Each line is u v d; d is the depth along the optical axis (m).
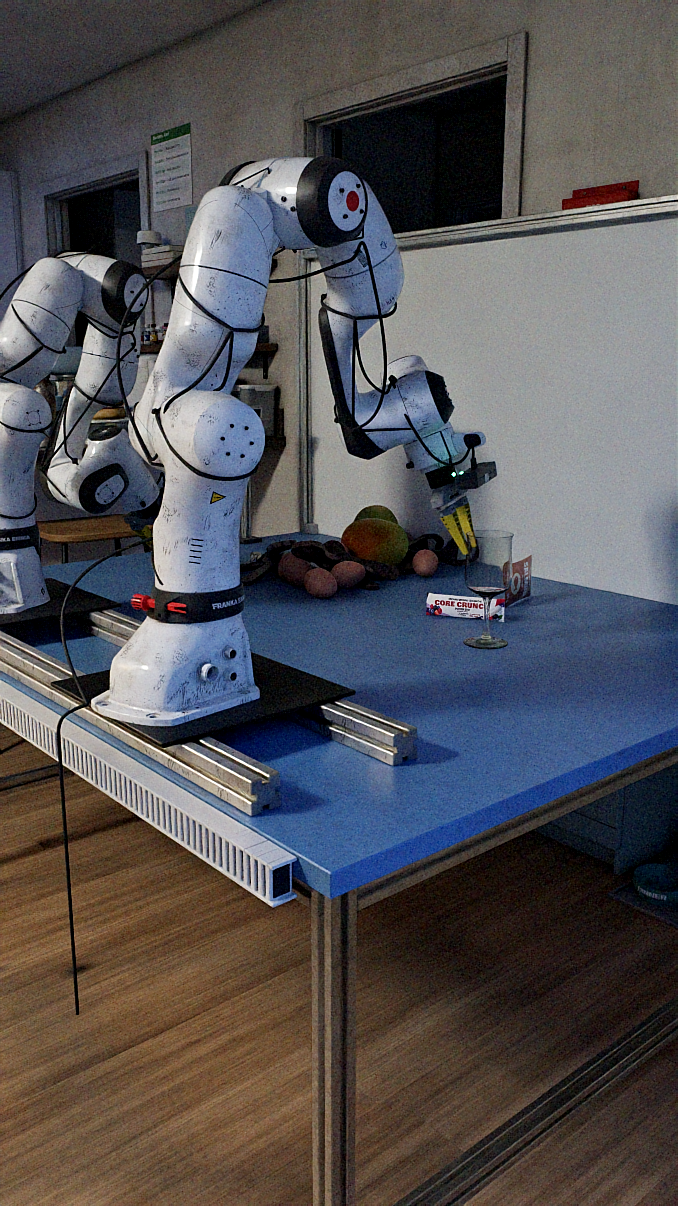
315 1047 1.010
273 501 3.850
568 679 1.499
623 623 1.823
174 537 1.220
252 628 1.788
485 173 4.803
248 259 1.177
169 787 1.123
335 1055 0.993
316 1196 1.053
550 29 2.608
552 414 2.121
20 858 2.410
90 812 2.657
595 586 2.103
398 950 2.032
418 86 2.965
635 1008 1.849
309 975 1.949
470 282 2.238
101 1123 1.569
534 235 2.087
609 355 1.993
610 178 2.542
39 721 1.336
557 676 1.513
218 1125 1.565
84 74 4.291
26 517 1.724
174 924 2.126
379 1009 1.846
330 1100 1.004
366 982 1.927
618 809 2.278
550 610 1.919
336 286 1.376
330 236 1.211
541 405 2.139
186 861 2.396
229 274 1.171
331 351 1.443
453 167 4.947
